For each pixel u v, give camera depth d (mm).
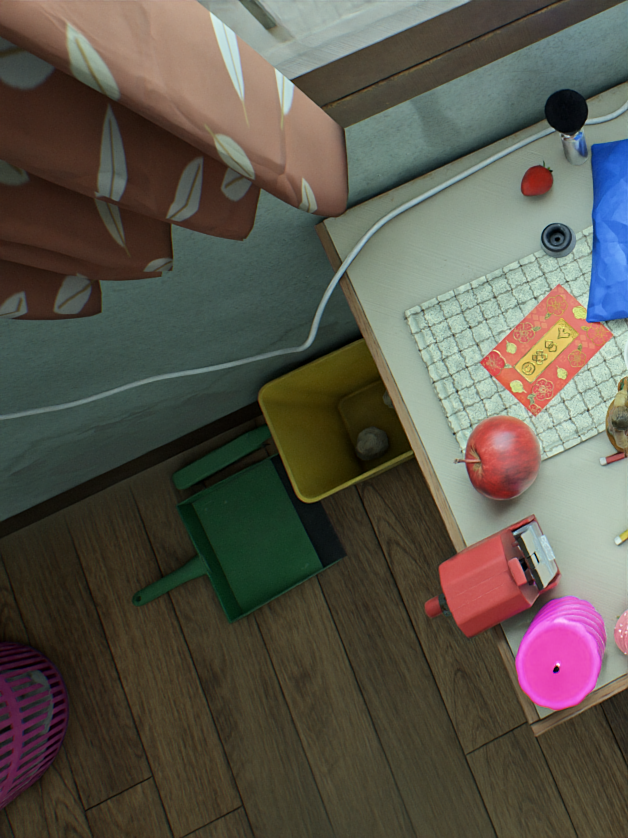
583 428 798
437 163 873
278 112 521
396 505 1522
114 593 1504
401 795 1432
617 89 872
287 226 851
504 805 1423
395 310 830
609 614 769
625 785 1424
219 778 1442
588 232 837
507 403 805
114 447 1312
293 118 545
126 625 1493
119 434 1264
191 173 541
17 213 462
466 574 672
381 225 837
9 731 1303
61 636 1493
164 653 1483
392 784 1433
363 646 1477
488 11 639
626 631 726
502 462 724
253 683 1469
